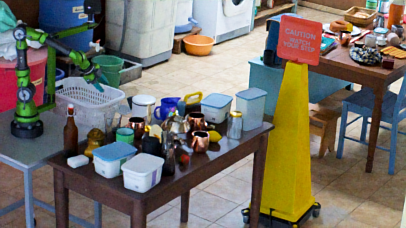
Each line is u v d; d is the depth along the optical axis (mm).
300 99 4853
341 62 5807
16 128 4040
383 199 5624
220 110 4509
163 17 7432
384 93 5803
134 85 7039
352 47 6162
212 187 5494
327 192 5630
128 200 3720
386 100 6126
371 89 6310
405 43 6416
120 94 6149
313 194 5578
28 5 6660
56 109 6041
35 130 4065
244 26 8662
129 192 3683
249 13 8682
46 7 6505
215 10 8186
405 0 6645
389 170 5996
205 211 5179
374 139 5899
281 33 4846
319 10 10015
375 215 5397
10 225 4667
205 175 4160
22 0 6583
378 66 5818
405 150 6438
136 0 7204
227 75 7545
